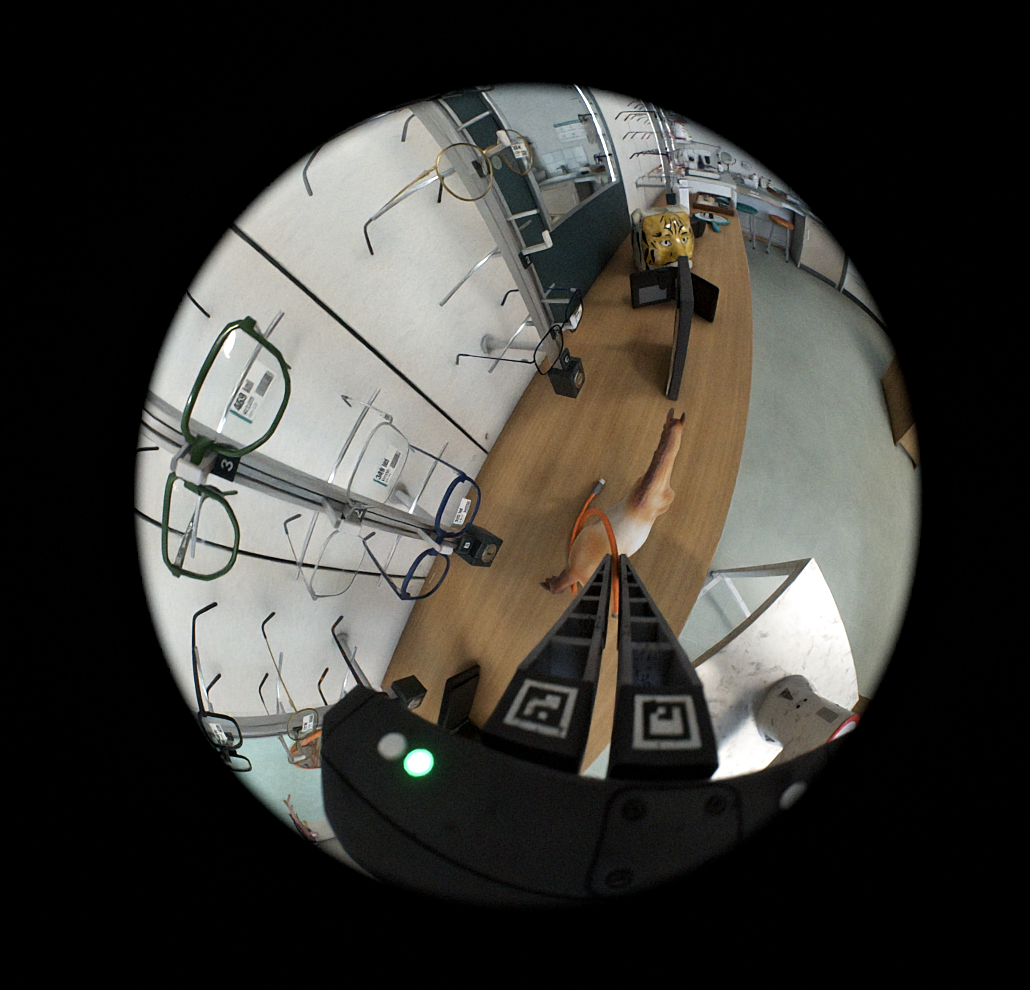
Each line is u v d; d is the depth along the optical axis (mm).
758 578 769
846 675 149
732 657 310
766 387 938
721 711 281
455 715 275
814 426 765
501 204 123
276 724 102
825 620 232
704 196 497
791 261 933
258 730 79
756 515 842
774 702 220
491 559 305
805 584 279
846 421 649
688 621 853
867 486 527
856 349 582
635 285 376
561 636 76
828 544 625
